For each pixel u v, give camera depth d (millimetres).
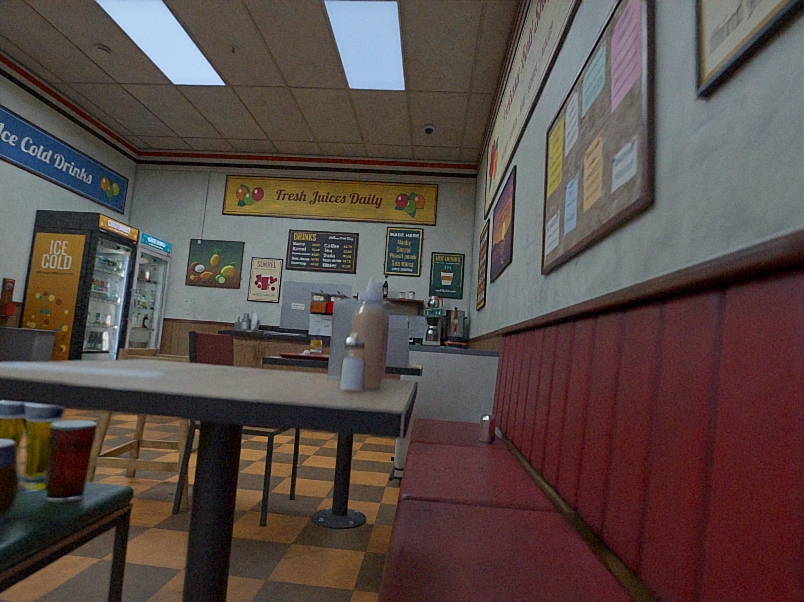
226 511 806
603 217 1329
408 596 671
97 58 4295
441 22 3531
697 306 683
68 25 3836
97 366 842
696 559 610
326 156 6202
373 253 6016
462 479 1335
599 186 1376
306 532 1991
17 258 4591
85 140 5386
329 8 3453
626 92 1210
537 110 2429
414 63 4069
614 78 1302
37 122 4706
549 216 1971
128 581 1476
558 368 1365
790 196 638
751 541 508
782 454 482
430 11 3423
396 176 6109
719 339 637
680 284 694
